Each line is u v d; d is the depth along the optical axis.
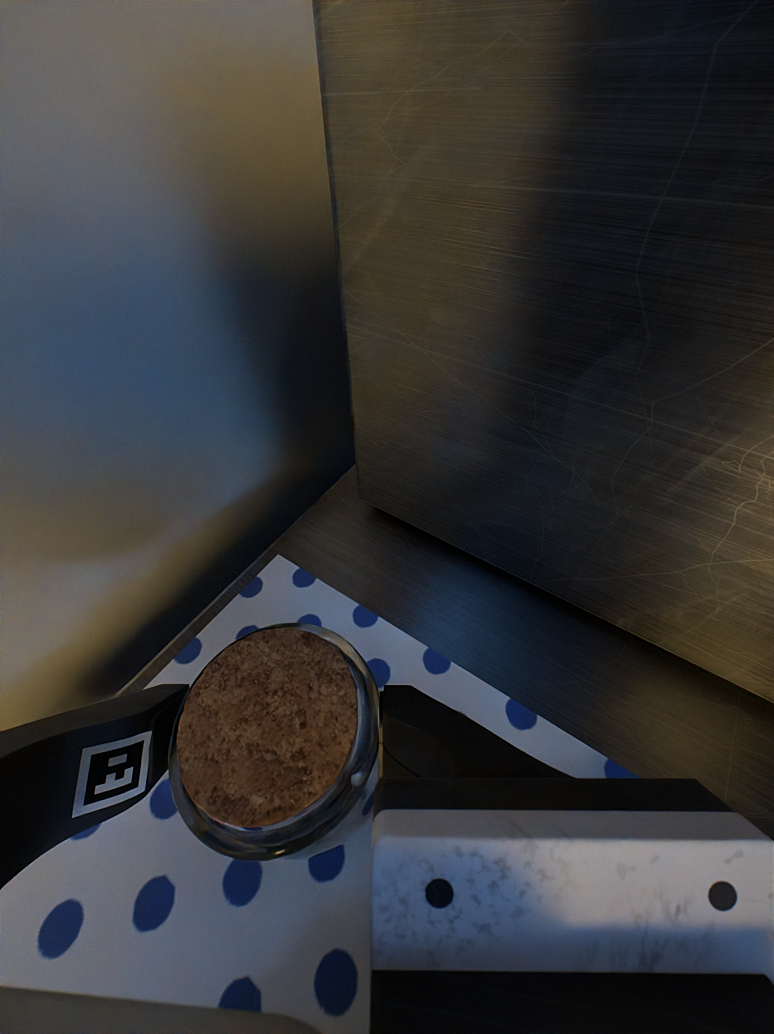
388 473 0.207
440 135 0.100
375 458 0.205
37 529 0.210
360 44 0.097
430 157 0.104
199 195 0.209
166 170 0.191
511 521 0.178
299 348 0.319
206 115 0.196
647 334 0.103
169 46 0.173
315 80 0.236
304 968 0.124
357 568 0.224
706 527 0.129
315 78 0.236
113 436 0.223
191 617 0.346
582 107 0.083
